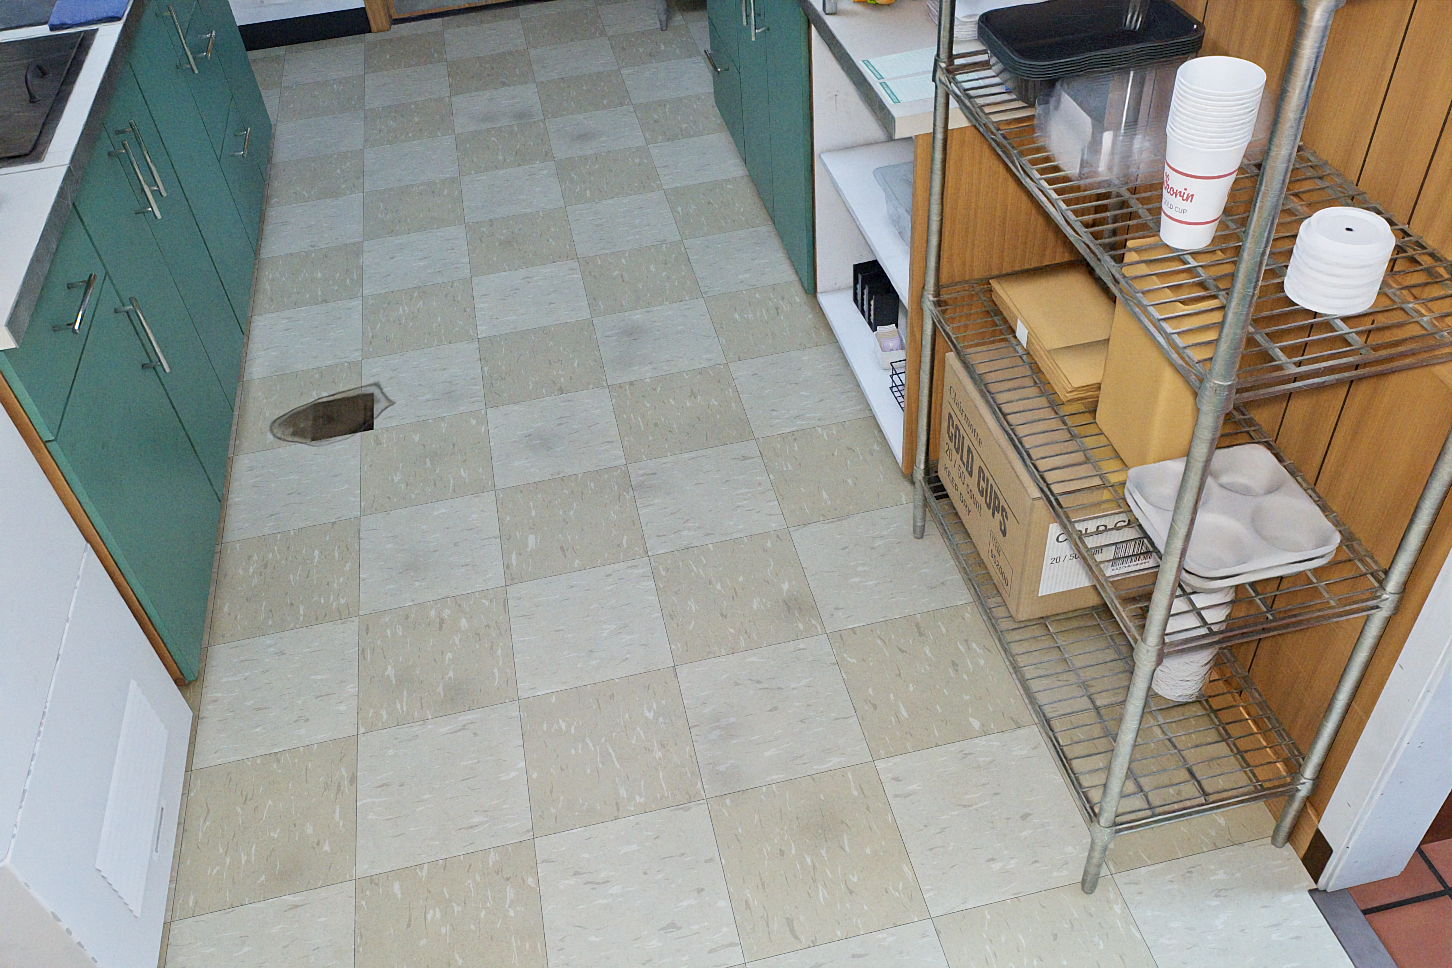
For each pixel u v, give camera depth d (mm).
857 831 2055
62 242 2052
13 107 2249
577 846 2073
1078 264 2087
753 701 2269
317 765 2236
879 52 2184
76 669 1855
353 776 2212
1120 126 2087
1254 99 1288
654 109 4115
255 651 2452
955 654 2316
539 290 3349
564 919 1977
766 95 3076
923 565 2490
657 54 4442
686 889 2000
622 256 3447
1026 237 2212
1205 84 1356
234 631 2497
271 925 2008
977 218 2161
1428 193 1405
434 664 2392
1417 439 1505
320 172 3955
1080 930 1901
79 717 1834
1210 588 1560
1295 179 1518
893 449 2593
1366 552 1616
